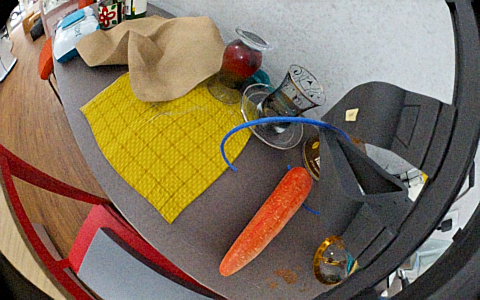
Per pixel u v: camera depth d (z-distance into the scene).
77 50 0.116
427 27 0.058
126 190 0.130
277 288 0.150
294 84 0.147
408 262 0.113
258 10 0.200
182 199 0.152
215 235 0.152
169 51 0.184
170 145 0.168
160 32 0.187
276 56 0.250
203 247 0.142
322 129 0.101
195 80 0.200
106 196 0.652
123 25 0.179
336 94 0.232
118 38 0.175
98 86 0.147
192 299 0.463
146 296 0.388
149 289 0.410
